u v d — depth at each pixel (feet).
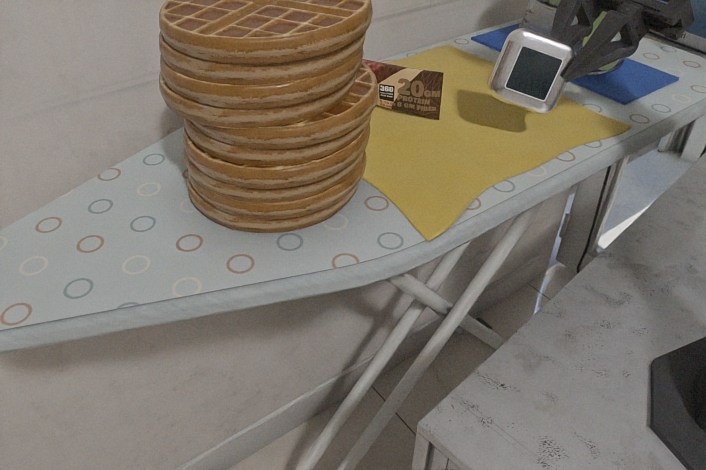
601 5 1.957
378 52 2.897
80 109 2.156
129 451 3.366
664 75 2.572
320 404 4.352
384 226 1.734
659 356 1.963
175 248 1.657
